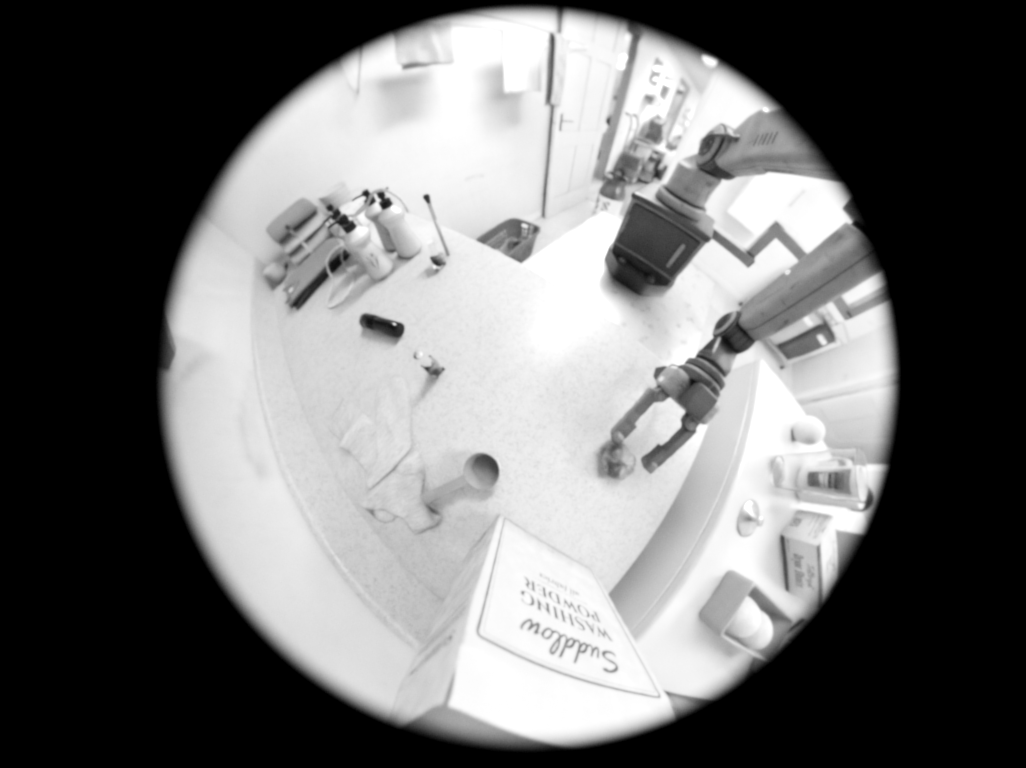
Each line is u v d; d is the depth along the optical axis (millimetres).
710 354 184
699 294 478
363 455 266
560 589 141
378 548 206
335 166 435
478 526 245
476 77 462
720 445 285
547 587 136
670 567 201
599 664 63
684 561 191
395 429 283
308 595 88
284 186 329
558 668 56
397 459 258
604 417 301
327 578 120
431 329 345
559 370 325
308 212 360
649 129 1827
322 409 288
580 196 1956
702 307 461
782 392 259
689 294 474
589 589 161
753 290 1417
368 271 355
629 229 359
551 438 290
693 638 125
